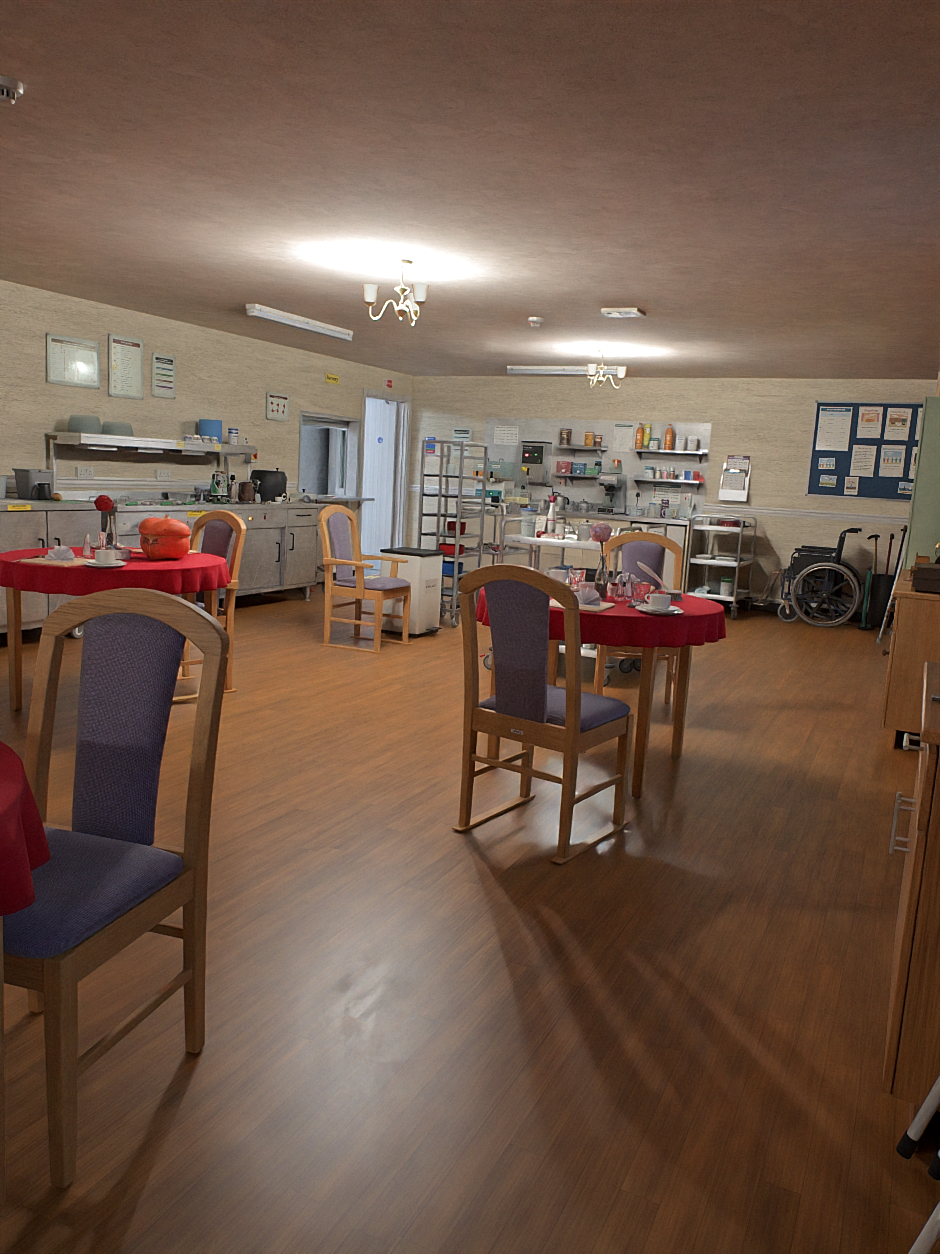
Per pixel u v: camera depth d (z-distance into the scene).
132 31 2.450
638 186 3.508
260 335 8.328
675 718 4.345
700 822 3.565
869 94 2.585
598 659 5.026
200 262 5.328
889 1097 2.002
